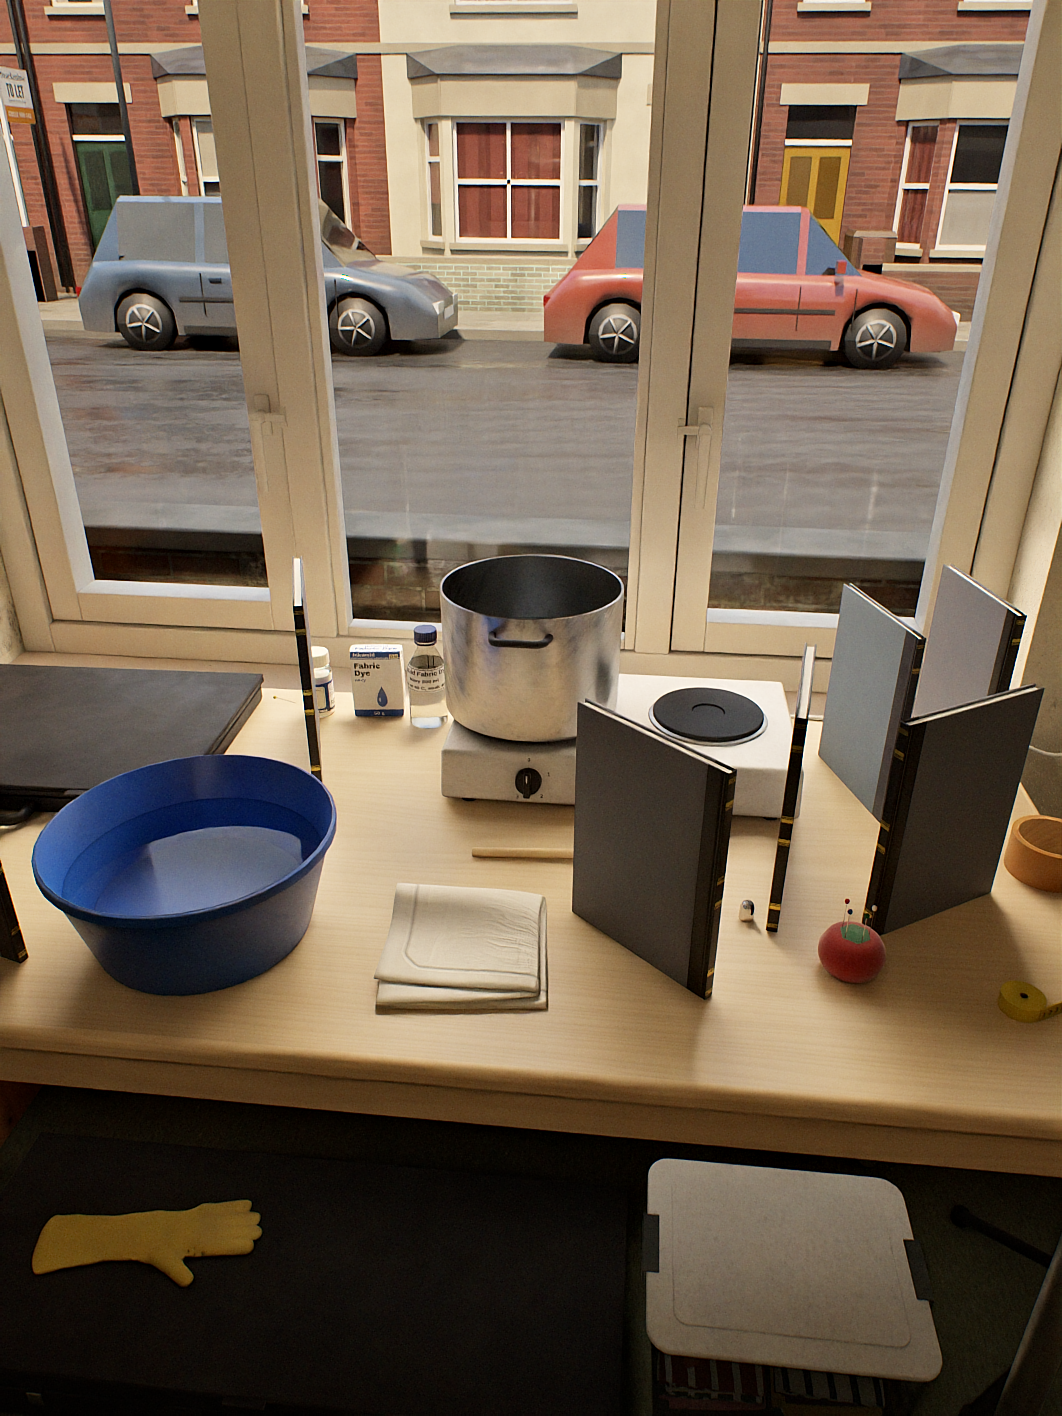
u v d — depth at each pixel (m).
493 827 1.275
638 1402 1.517
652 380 1.525
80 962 1.049
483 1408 1.396
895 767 0.996
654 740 0.943
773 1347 1.339
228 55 1.397
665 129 1.374
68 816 1.072
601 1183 1.849
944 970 1.050
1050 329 1.438
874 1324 1.364
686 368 1.512
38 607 1.810
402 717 1.534
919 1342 1.346
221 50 1.396
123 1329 1.488
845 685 1.346
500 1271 1.572
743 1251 1.455
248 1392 1.412
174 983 0.987
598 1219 1.652
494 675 1.259
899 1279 1.423
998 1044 0.960
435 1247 1.606
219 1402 1.420
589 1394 1.414
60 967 1.042
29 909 1.124
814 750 1.456
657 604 1.687
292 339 1.552
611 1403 1.403
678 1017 0.987
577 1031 0.970
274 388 1.601
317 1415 1.409
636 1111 0.992
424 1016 0.985
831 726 1.395
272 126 1.421
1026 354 1.456
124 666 1.796
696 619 1.705
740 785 1.272
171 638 1.811
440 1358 1.455
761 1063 0.936
